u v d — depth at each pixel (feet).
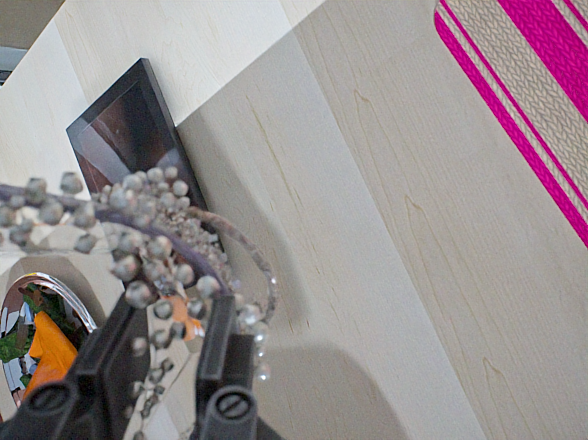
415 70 1.318
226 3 1.636
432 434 1.434
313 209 1.556
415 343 1.425
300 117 1.537
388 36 1.346
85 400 0.410
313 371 1.643
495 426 1.329
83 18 2.057
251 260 1.727
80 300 2.356
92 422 0.401
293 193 1.590
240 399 0.403
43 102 2.303
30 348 2.483
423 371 1.423
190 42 1.747
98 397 0.413
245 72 1.631
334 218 1.518
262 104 1.610
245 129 1.663
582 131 1.119
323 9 1.443
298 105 1.535
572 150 1.135
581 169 1.130
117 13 1.938
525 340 1.256
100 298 2.263
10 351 2.631
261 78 1.599
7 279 2.727
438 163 1.317
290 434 1.736
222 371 0.419
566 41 1.113
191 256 0.534
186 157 1.765
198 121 1.777
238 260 1.761
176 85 1.814
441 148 1.307
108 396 0.418
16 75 2.398
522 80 1.173
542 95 1.154
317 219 1.553
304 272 1.608
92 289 2.288
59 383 0.402
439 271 1.356
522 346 1.262
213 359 0.423
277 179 1.618
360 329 1.520
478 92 1.231
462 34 1.233
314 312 1.608
